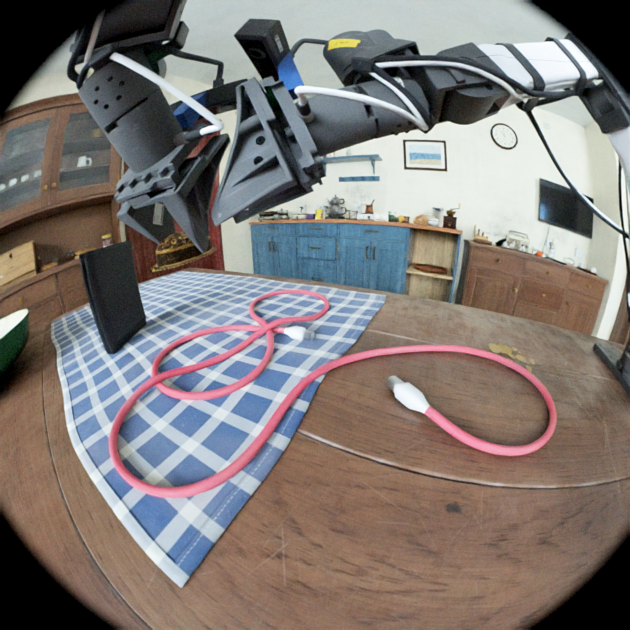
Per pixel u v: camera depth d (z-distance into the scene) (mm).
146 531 59
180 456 113
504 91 78
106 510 58
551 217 1311
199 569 50
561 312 1283
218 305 360
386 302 376
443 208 1909
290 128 137
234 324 295
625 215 549
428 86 108
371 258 1962
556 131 904
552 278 1258
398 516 86
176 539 61
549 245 1449
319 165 164
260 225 2364
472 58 69
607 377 134
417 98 118
